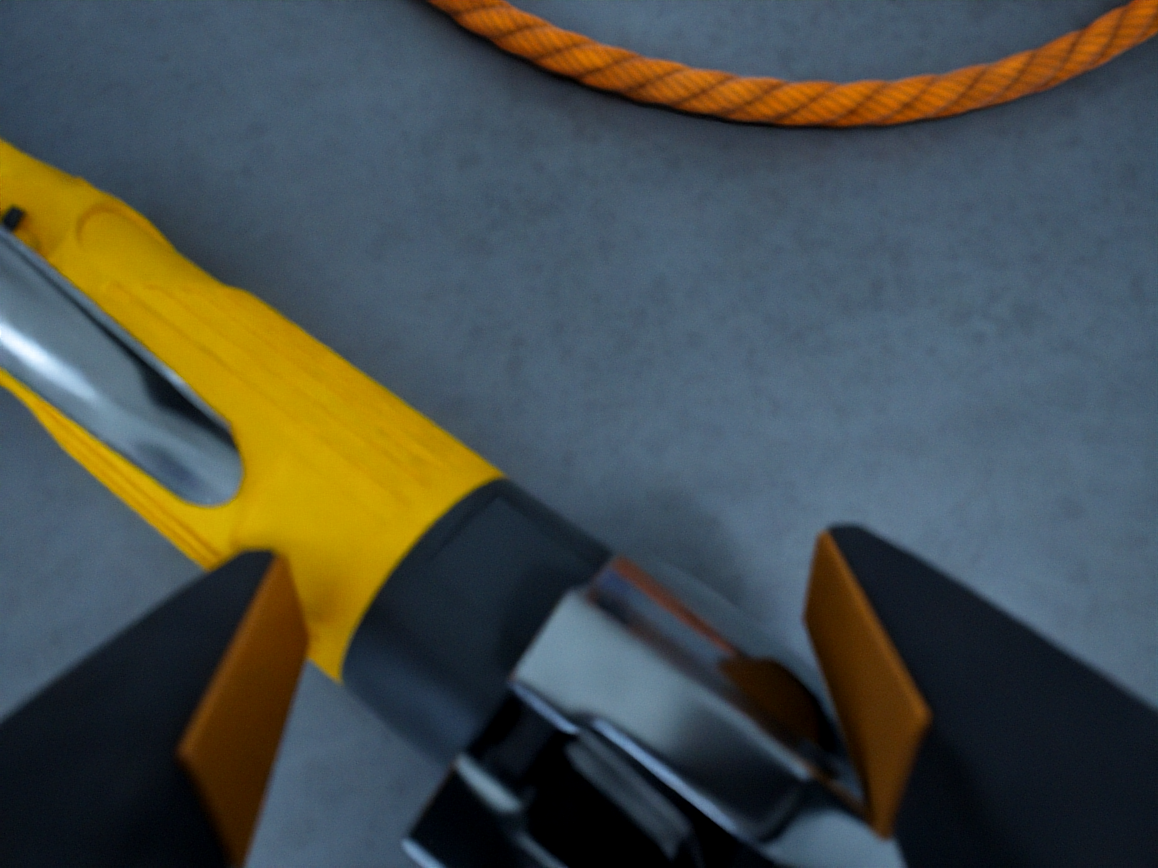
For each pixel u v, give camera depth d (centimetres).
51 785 6.6
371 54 17.7
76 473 16.0
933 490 15.2
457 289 16.5
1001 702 7.2
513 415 15.9
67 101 17.8
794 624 14.8
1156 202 16.3
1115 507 15.0
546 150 17.1
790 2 17.6
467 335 16.3
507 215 16.8
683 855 8.9
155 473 11.0
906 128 16.9
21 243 12.1
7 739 7.1
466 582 10.3
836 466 15.4
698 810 9.7
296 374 11.8
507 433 15.8
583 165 17.0
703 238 16.5
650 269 16.4
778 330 16.0
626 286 16.4
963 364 15.7
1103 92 16.9
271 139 17.4
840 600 9.1
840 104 16.1
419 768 14.5
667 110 17.2
